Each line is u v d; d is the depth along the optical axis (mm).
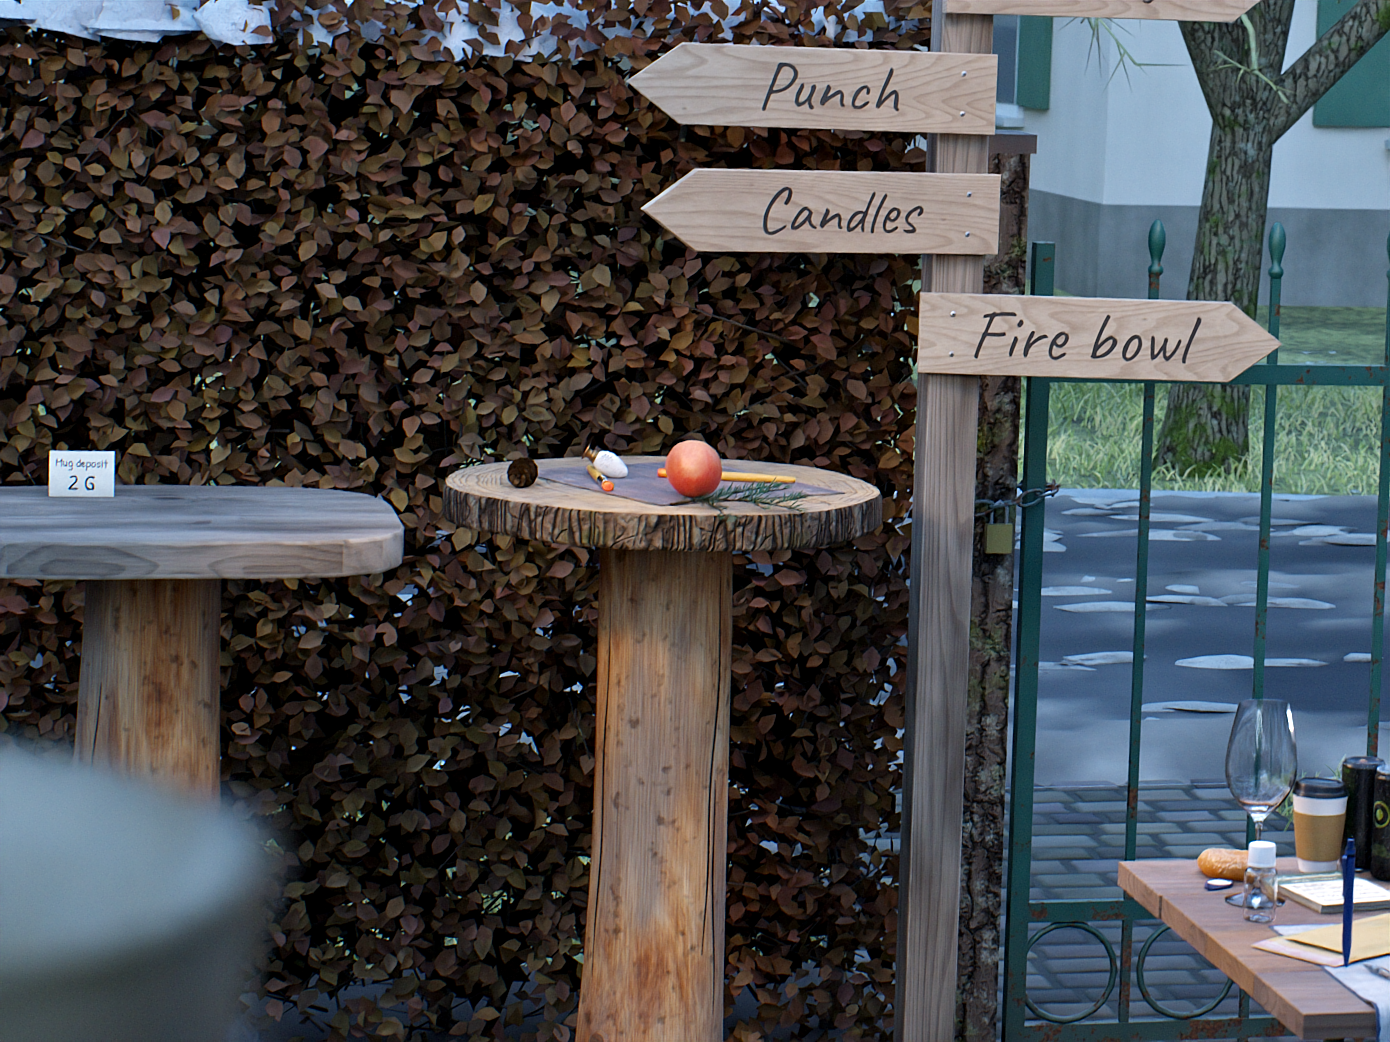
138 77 6311
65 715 6170
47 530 5454
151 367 6204
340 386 6253
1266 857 4588
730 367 6488
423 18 6239
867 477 6654
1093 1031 6628
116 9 6156
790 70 6164
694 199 6053
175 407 6200
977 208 6224
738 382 6562
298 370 6242
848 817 6549
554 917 6423
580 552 6412
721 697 5877
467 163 6312
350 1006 6315
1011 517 6516
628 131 6775
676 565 5810
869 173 6155
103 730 5597
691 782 5844
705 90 6147
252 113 6224
